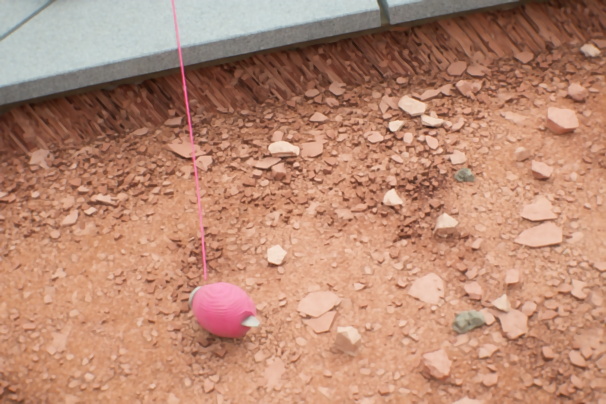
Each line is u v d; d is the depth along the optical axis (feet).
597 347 3.602
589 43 4.865
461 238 4.057
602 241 3.954
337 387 3.607
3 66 4.601
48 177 4.602
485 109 4.602
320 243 4.116
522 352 3.631
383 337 3.750
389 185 4.304
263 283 3.998
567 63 4.778
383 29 4.800
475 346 3.673
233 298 3.705
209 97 4.791
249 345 3.772
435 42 4.839
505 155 4.372
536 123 4.486
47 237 4.327
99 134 4.762
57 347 3.870
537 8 4.876
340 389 3.600
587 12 4.876
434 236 4.090
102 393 3.699
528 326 3.715
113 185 4.494
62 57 4.592
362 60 4.843
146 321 3.927
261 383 3.643
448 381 3.574
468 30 4.849
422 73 4.840
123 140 4.740
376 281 3.945
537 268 3.898
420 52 4.849
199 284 4.033
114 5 4.854
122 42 4.619
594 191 4.156
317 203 4.286
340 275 3.980
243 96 4.808
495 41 4.872
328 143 4.551
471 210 4.157
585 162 4.278
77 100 4.757
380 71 4.845
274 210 4.287
